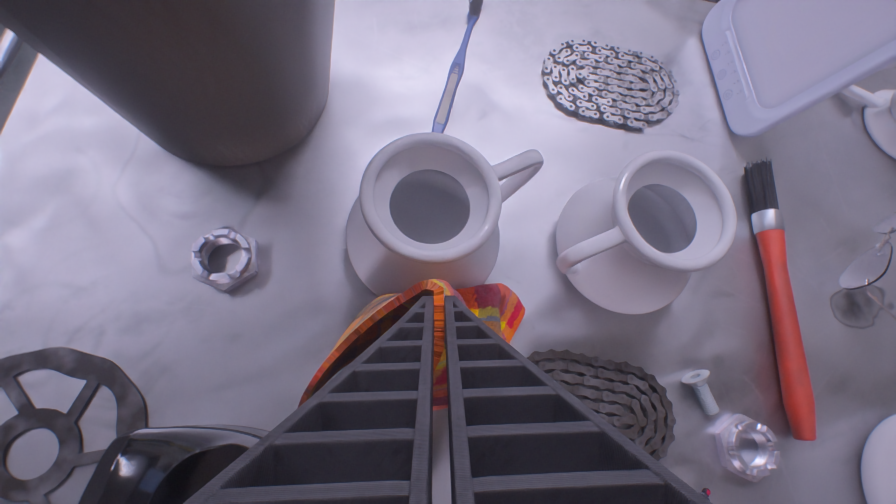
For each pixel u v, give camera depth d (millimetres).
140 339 347
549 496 71
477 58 473
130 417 329
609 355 401
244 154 382
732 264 448
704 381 387
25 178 369
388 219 320
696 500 67
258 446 80
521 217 427
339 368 352
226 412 342
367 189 305
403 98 446
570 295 412
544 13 505
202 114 319
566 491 71
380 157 313
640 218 439
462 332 141
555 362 384
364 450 83
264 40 281
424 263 301
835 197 492
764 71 464
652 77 495
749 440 398
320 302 376
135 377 339
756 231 450
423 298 168
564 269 335
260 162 404
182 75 279
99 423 327
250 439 282
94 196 373
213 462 288
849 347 440
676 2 542
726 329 426
